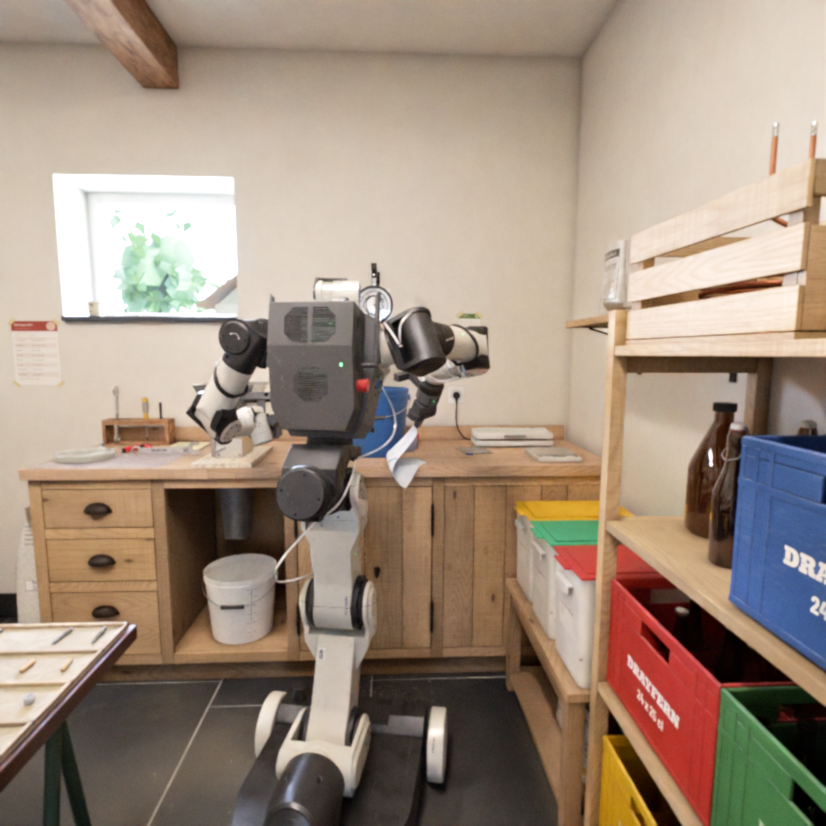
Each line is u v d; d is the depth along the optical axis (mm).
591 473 1979
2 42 2261
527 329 2520
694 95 1508
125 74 2299
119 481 1920
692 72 1517
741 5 1307
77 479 1893
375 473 1940
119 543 1949
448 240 2451
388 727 1553
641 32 1820
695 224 921
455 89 2369
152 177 2374
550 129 2410
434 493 1981
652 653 1048
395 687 2035
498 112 2390
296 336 1274
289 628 2022
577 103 2401
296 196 2395
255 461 1976
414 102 2368
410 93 2363
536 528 1663
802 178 698
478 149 2406
